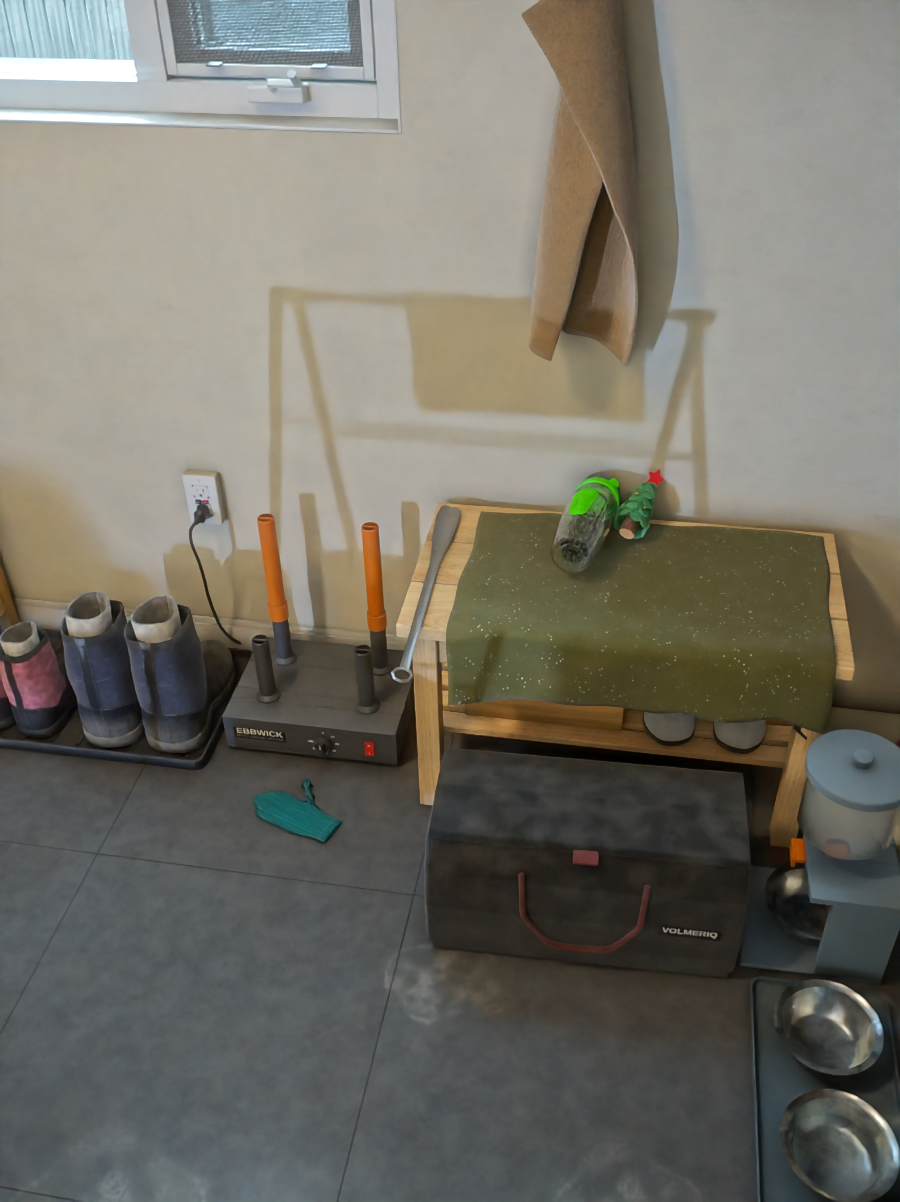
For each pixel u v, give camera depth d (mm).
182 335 2157
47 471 2408
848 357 1959
